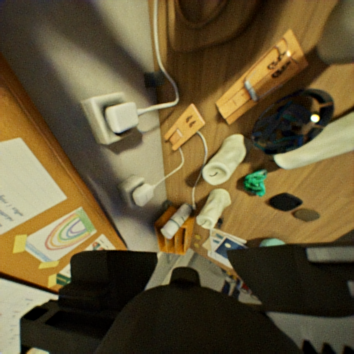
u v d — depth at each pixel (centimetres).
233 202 33.9
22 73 14.9
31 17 14.0
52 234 22.9
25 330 5.7
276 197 25.8
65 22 15.9
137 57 24.1
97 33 18.6
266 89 18.5
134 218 42.0
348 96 15.2
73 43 17.1
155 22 22.2
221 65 20.5
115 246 38.0
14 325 22.9
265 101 19.7
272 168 24.1
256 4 14.4
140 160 34.5
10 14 13.0
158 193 47.8
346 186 19.4
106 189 29.6
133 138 30.1
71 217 24.4
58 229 23.4
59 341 5.1
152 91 29.4
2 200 16.6
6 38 13.3
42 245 22.3
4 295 20.0
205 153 30.9
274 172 24.2
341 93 15.3
